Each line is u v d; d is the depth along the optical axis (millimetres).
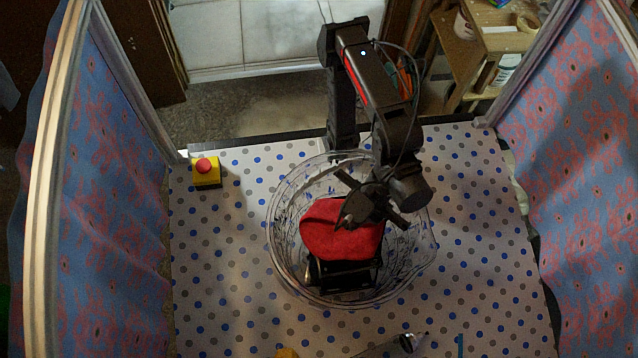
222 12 2359
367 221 804
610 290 769
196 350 919
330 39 757
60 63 504
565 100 887
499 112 1130
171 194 1077
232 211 1065
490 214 1087
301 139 1158
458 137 1181
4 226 1767
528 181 1085
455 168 1140
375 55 714
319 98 2126
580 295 884
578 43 788
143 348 768
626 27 580
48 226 410
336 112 922
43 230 403
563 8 748
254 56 2226
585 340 826
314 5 2402
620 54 664
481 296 995
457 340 949
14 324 367
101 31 638
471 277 1015
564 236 934
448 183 1120
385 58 2127
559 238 957
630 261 697
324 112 2093
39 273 383
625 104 682
